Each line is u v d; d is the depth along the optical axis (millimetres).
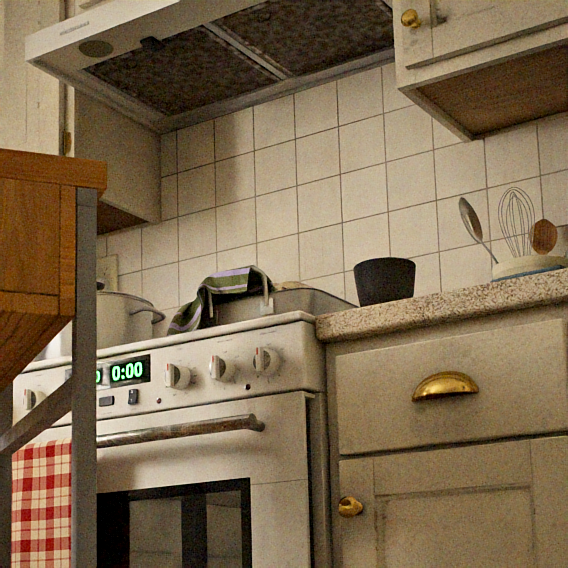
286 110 2630
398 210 2435
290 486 1725
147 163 2776
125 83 2592
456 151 2378
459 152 2374
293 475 1724
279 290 2022
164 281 2762
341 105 2549
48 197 1318
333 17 2331
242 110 2700
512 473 1577
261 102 2668
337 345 1781
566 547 1523
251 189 2655
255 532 1748
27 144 2620
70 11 2624
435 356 1664
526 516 1567
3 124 2670
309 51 2467
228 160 2703
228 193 2690
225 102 2673
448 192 2376
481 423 1612
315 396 1774
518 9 1985
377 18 2339
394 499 1678
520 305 1602
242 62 2508
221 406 1814
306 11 2306
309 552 1697
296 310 1902
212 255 2692
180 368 1847
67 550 1865
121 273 2841
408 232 2415
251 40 2415
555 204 2245
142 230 2821
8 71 2685
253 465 1766
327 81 2573
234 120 2709
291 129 2615
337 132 2545
